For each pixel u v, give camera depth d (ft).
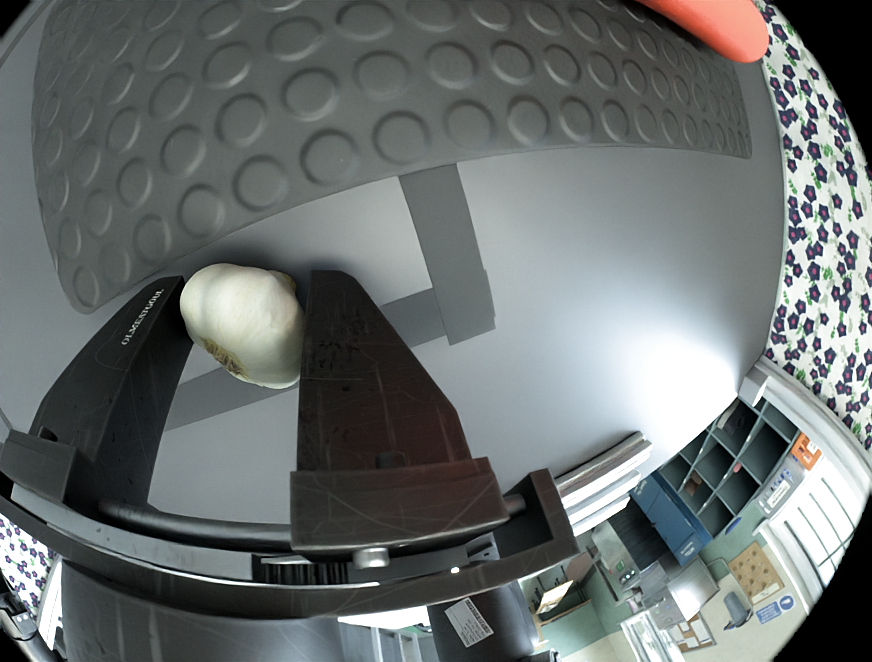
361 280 0.379
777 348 0.673
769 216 0.440
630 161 0.350
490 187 0.351
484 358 0.455
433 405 0.215
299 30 0.225
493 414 0.508
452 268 0.388
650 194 0.377
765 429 1.952
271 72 0.246
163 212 0.289
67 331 0.320
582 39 0.251
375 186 0.334
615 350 0.500
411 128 0.302
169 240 0.305
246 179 0.297
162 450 0.448
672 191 0.378
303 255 0.355
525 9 0.231
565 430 0.568
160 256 0.311
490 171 0.342
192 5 0.164
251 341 0.256
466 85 0.284
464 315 0.419
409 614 2.997
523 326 0.443
